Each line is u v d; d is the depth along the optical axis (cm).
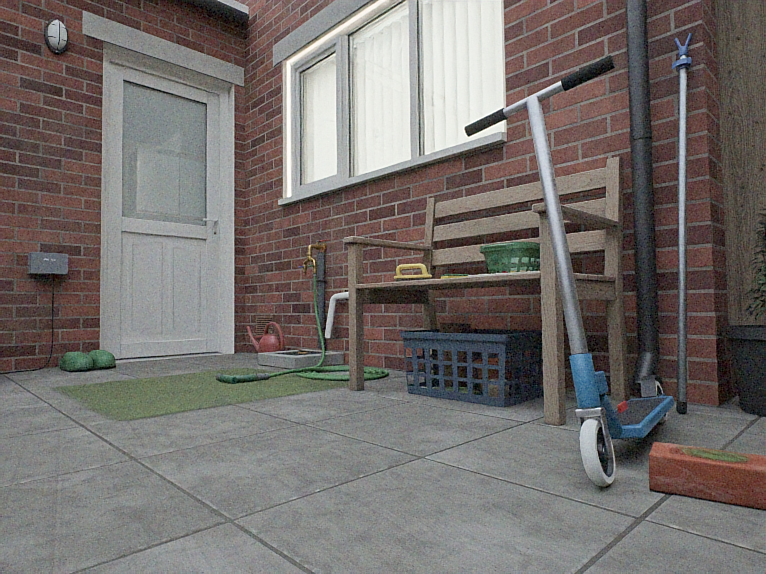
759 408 144.7
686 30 166.9
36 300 289.7
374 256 276.9
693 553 65.7
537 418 146.7
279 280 347.7
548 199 104.7
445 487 90.9
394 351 264.0
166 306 355.7
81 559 66.2
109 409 165.6
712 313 159.8
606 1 186.5
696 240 163.5
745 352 146.6
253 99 379.9
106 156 328.5
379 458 109.1
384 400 177.5
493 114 117.6
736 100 171.9
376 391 196.8
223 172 386.1
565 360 195.2
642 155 166.8
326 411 159.8
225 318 382.3
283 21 351.1
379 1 284.8
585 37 192.1
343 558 65.5
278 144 352.4
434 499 85.3
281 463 106.4
